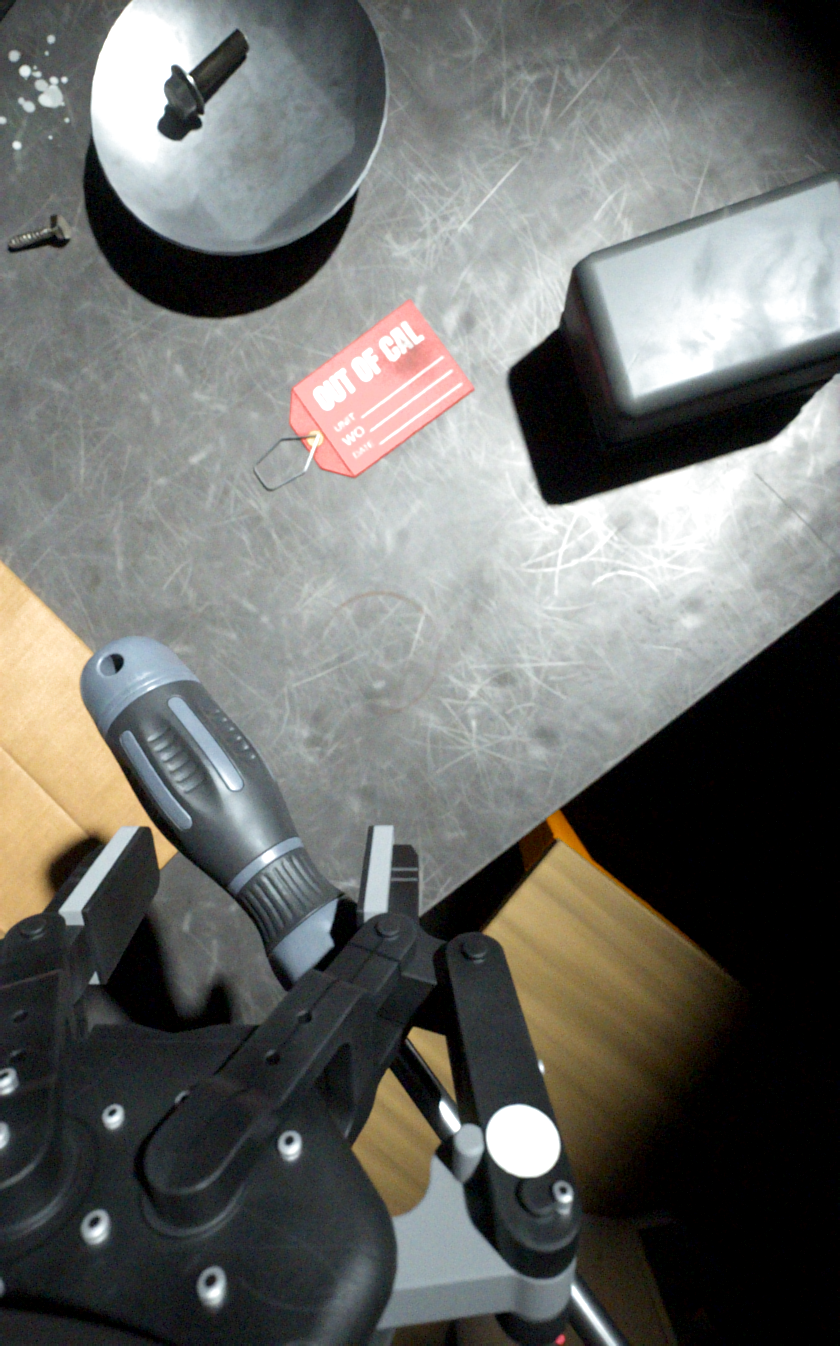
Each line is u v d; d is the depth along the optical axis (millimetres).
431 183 359
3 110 380
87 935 157
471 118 356
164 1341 83
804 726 1205
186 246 335
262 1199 97
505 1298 96
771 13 342
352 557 366
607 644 355
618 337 291
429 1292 94
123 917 172
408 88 359
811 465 344
